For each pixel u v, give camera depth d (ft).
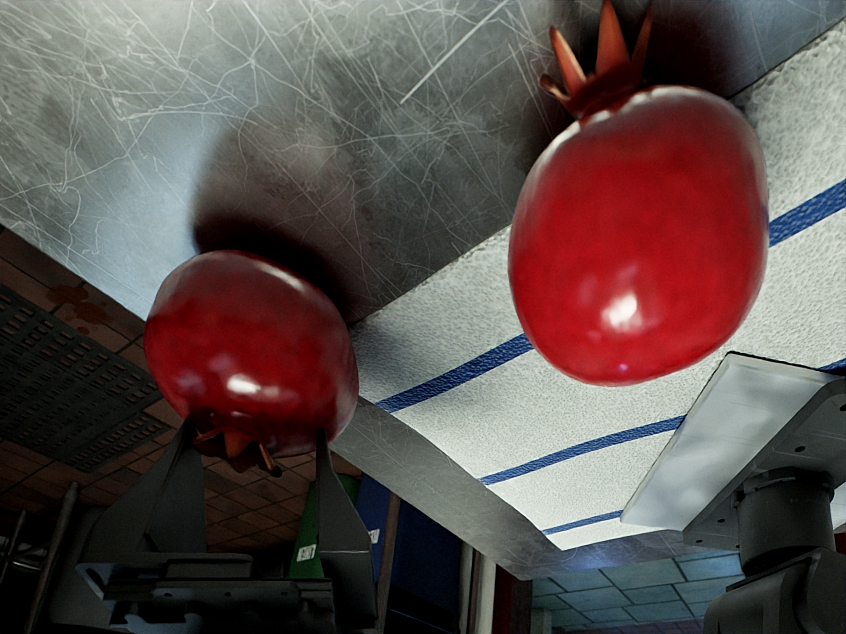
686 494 1.287
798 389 0.916
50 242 0.719
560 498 1.391
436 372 0.955
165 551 0.665
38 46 0.503
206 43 0.505
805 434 0.989
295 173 0.629
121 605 0.599
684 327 0.507
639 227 0.445
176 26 0.491
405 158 0.610
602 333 0.512
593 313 0.498
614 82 0.479
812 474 1.114
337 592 0.743
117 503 0.630
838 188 0.615
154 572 0.622
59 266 3.808
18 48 0.504
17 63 0.516
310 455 6.267
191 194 0.655
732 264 0.476
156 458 6.398
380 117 0.569
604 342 0.520
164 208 0.673
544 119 0.566
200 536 0.771
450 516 1.527
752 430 1.034
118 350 4.662
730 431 1.041
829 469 1.098
